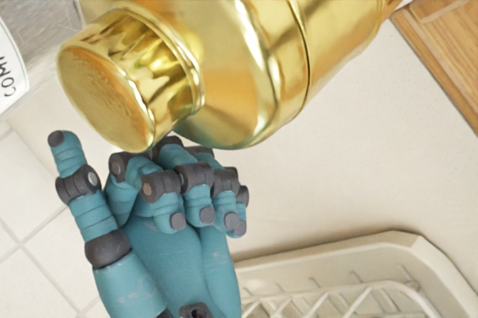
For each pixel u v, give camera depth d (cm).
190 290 43.5
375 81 51.3
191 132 30.8
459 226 54.9
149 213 43.6
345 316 59.9
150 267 42.5
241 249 78.4
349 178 59.6
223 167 41.2
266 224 72.1
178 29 26.6
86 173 40.1
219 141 30.2
